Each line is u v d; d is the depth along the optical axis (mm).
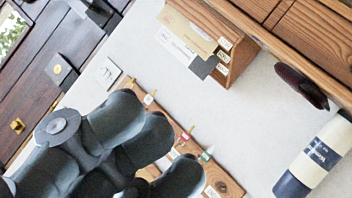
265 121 1324
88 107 1623
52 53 1822
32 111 1778
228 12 1030
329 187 1214
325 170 1155
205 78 1337
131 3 1664
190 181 179
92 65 1651
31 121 1770
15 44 1910
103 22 1669
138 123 158
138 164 175
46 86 1771
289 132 1287
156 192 181
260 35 985
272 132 1309
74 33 1791
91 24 1730
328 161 1147
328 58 925
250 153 1326
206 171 1359
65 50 1763
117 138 157
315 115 1264
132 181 189
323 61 929
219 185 1332
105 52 1636
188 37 1326
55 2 1867
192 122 1428
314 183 1163
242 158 1333
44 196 146
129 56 1586
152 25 1567
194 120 1426
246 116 1352
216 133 1385
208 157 1334
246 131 1344
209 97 1418
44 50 1844
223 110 1389
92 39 1714
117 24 1636
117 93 161
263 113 1331
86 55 1712
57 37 1826
